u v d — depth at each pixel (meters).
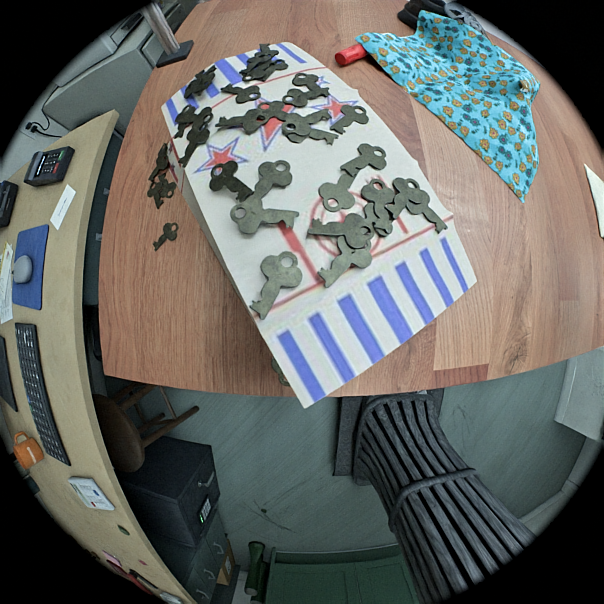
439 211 0.158
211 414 1.068
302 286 0.145
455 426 1.060
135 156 0.249
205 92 0.160
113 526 0.330
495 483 1.063
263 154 0.152
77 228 0.319
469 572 0.156
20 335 0.305
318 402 1.063
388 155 0.156
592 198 0.241
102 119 0.316
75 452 0.326
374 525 1.072
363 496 1.069
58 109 0.431
